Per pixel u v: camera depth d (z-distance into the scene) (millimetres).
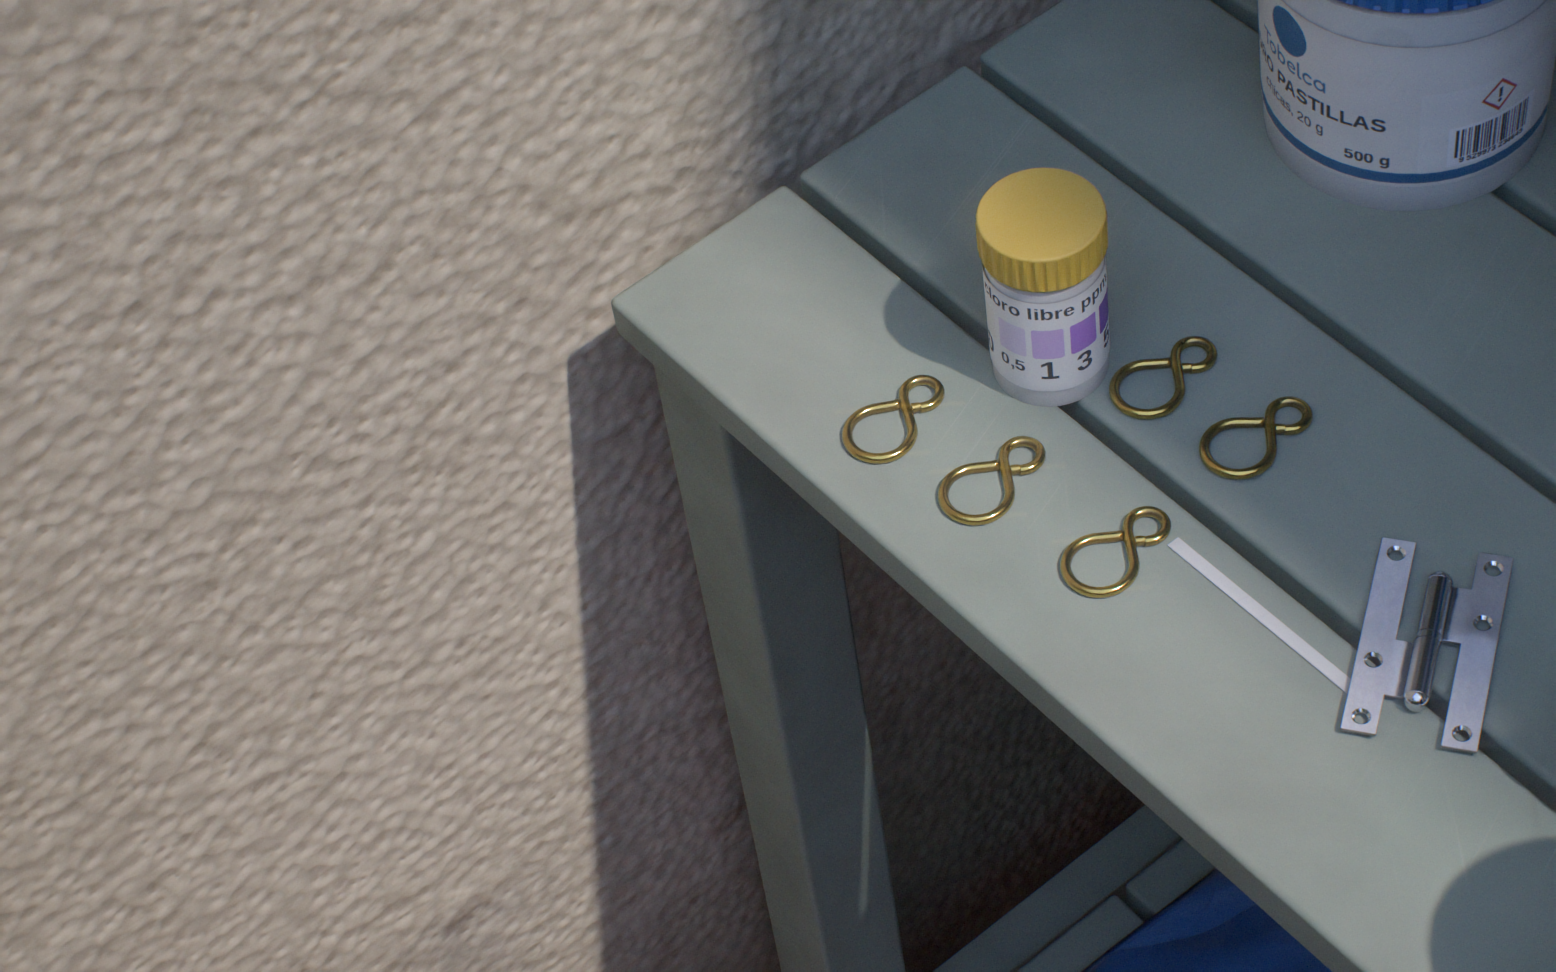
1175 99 1239
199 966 1332
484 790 1393
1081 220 1098
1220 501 1112
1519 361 1137
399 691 1313
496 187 1177
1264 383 1144
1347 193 1191
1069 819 1776
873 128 1247
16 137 1018
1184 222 1209
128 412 1120
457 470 1256
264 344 1145
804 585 1303
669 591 1398
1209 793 1038
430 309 1192
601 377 1281
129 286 1086
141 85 1039
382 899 1390
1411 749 1040
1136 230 1198
